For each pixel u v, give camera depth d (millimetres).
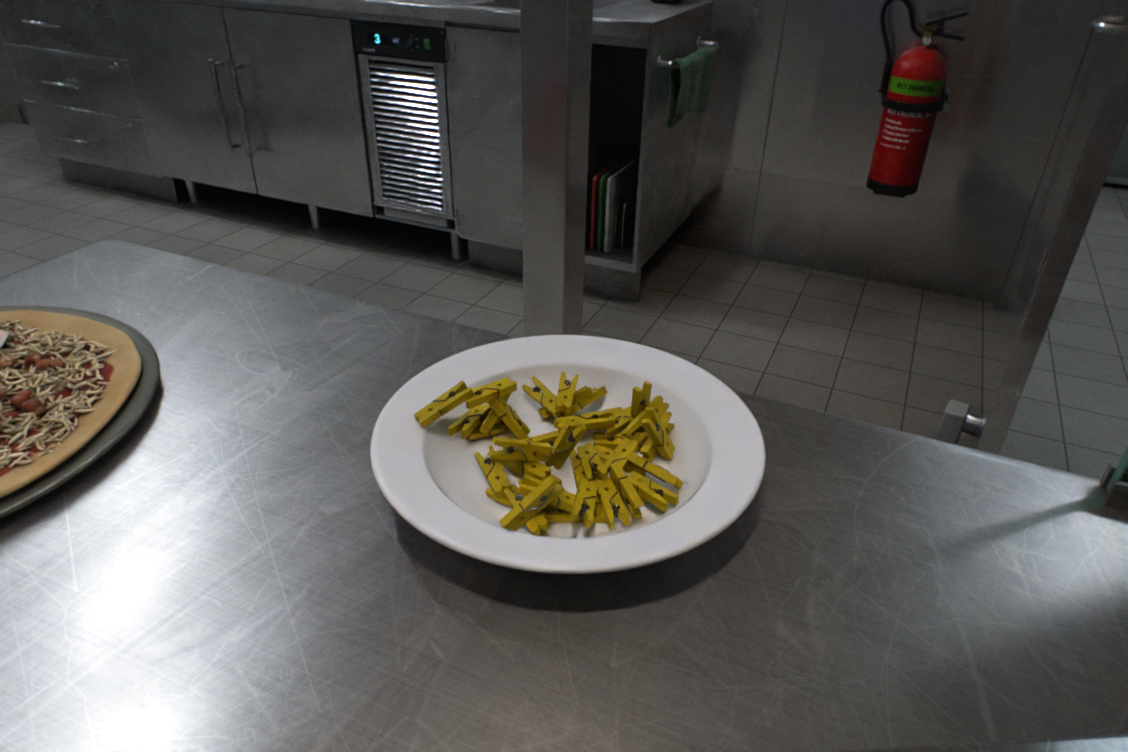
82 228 3200
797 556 412
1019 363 1681
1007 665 356
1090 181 1468
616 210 2645
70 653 351
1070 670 355
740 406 467
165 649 354
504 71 2450
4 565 395
